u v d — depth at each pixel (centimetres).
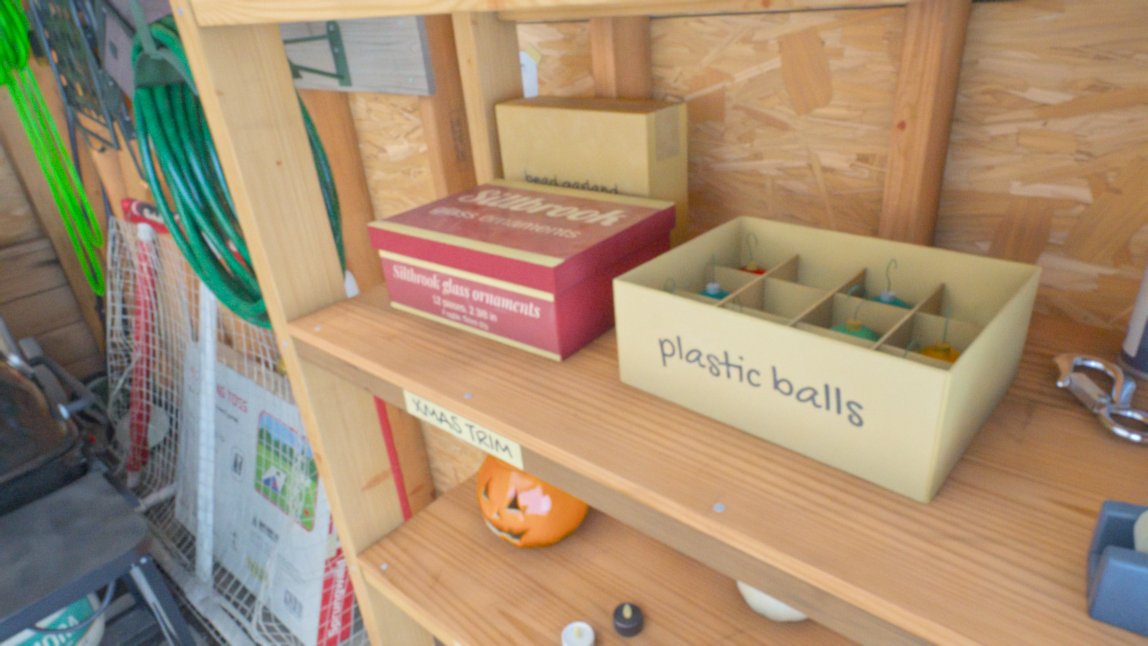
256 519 210.5
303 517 193.2
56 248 315.5
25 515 134.0
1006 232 78.2
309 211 83.1
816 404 51.0
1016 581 41.6
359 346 76.7
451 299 77.4
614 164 85.7
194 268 134.4
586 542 99.5
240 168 75.9
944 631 39.1
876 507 48.0
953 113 76.7
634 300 60.1
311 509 190.4
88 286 328.1
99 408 309.7
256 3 61.0
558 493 93.9
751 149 94.3
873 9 78.2
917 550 44.3
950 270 61.2
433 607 91.2
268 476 205.0
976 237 80.4
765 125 91.7
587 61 106.4
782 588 46.7
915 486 47.9
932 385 44.3
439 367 70.9
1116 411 54.0
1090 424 54.5
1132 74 66.2
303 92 145.9
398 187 152.6
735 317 53.1
